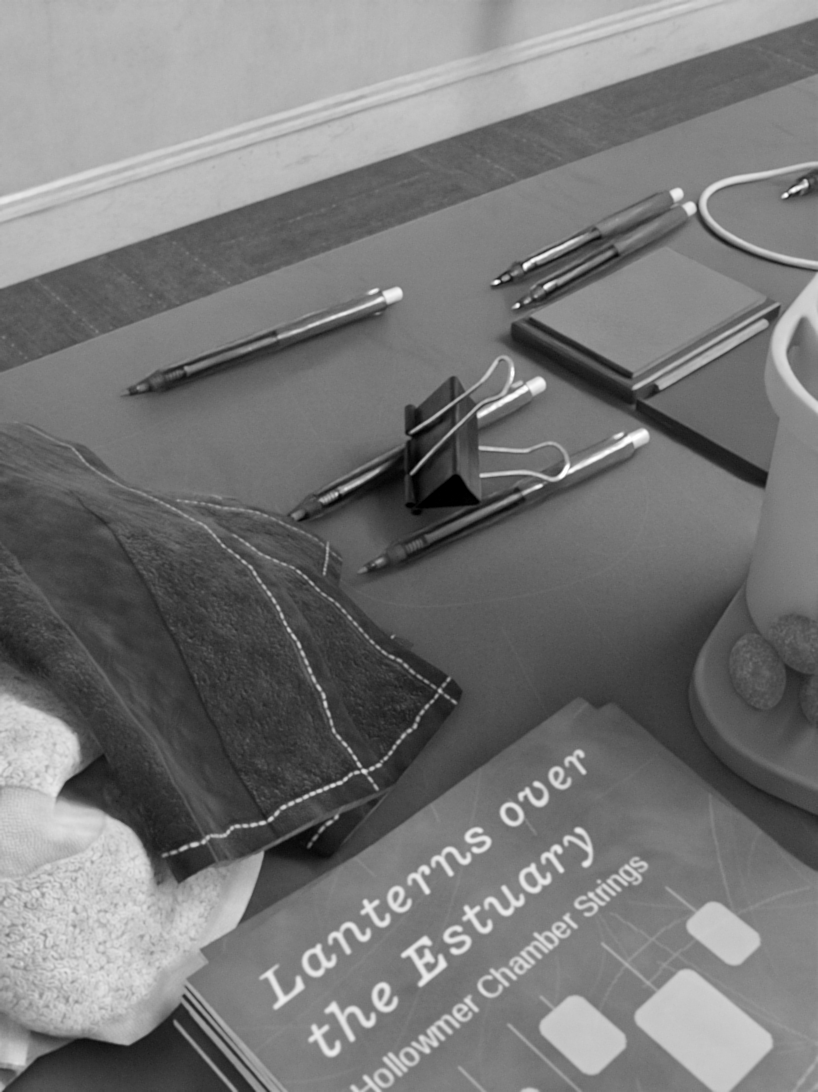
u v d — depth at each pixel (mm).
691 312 634
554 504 545
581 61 3005
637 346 611
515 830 390
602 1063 338
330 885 374
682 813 397
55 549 407
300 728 421
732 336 630
